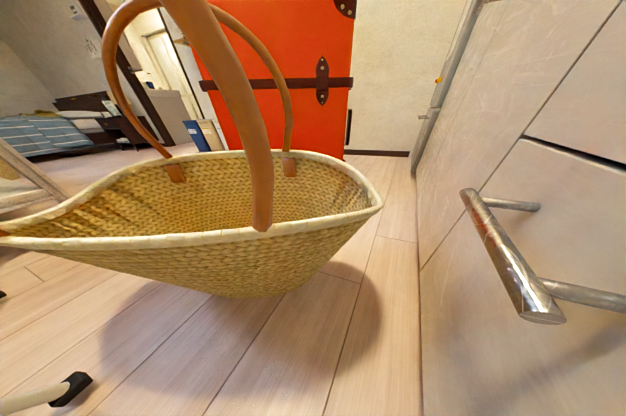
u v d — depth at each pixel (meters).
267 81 0.489
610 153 0.100
